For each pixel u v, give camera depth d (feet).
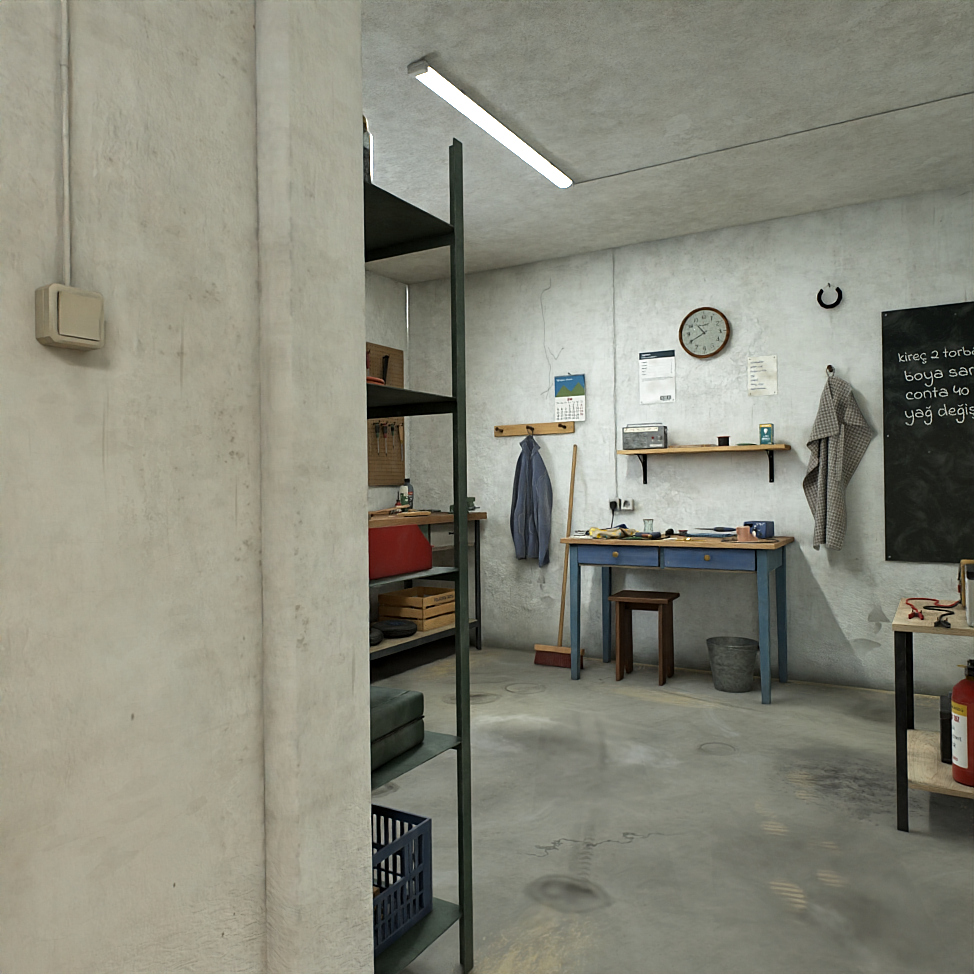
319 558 3.909
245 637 3.712
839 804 8.211
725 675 12.642
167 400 3.354
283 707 3.748
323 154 3.975
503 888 6.591
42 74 2.908
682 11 7.520
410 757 5.135
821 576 13.128
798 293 13.297
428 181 11.626
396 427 17.018
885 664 12.638
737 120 9.800
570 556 13.626
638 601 13.266
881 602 12.664
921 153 10.864
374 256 5.927
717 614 14.017
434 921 5.348
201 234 3.522
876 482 12.694
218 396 3.589
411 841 5.295
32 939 2.833
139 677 3.218
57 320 2.860
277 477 3.757
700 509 14.172
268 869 3.803
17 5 2.834
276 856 3.775
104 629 3.087
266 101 3.793
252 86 3.798
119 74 3.181
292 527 3.756
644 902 6.341
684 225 13.766
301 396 3.815
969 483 11.987
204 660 3.503
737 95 9.166
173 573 3.366
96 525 3.065
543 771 9.271
